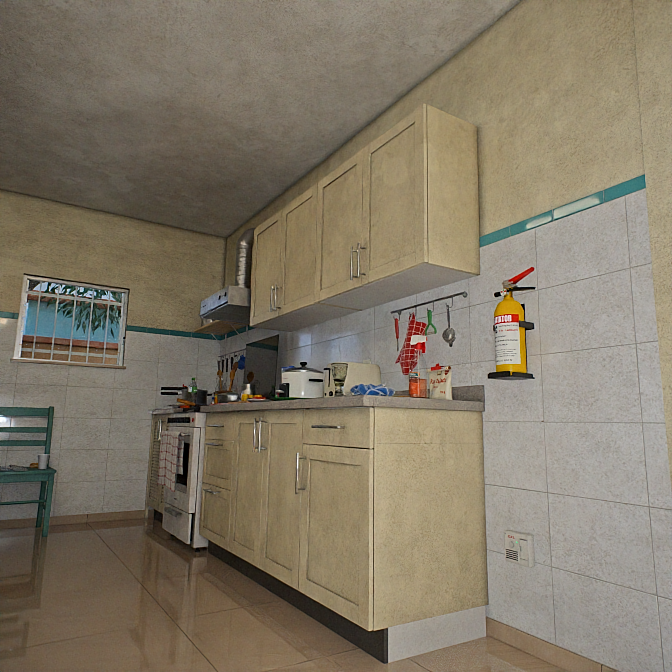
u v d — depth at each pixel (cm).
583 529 178.7
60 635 199.6
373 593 180.9
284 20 240.3
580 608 176.9
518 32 226.9
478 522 210.9
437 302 250.9
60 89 293.9
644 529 162.5
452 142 230.6
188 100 300.5
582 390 183.9
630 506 166.6
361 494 189.1
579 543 179.4
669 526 156.7
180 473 339.3
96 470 431.7
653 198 170.4
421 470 198.9
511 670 177.2
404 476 194.2
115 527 403.1
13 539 359.2
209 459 328.4
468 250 227.2
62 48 262.0
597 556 173.8
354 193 265.0
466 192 231.3
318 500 214.8
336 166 348.5
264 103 301.6
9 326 412.5
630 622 163.3
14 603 234.0
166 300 480.6
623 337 173.7
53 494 413.6
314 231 295.4
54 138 344.5
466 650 191.9
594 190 188.8
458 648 193.4
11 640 195.0
